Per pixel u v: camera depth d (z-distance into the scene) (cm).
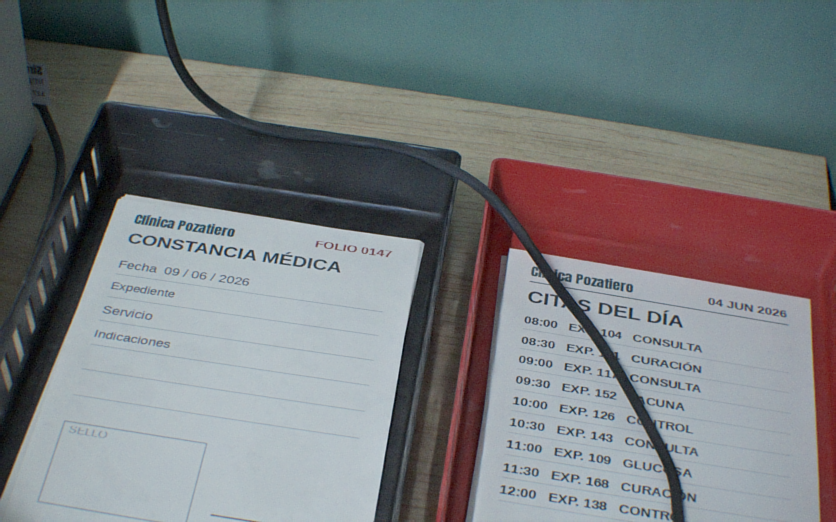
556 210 99.3
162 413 87.5
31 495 82.6
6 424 85.5
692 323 95.8
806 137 110.8
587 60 108.5
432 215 101.1
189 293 94.2
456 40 108.9
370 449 86.9
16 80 95.9
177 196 100.7
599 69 109.0
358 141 95.4
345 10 108.2
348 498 84.4
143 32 112.4
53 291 91.9
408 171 98.7
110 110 98.2
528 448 87.8
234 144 99.0
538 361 92.6
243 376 89.9
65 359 89.7
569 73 109.7
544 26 106.7
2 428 84.9
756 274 99.8
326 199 101.4
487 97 112.7
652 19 104.7
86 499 82.8
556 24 106.4
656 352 93.8
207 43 112.5
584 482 86.4
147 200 99.9
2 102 93.8
